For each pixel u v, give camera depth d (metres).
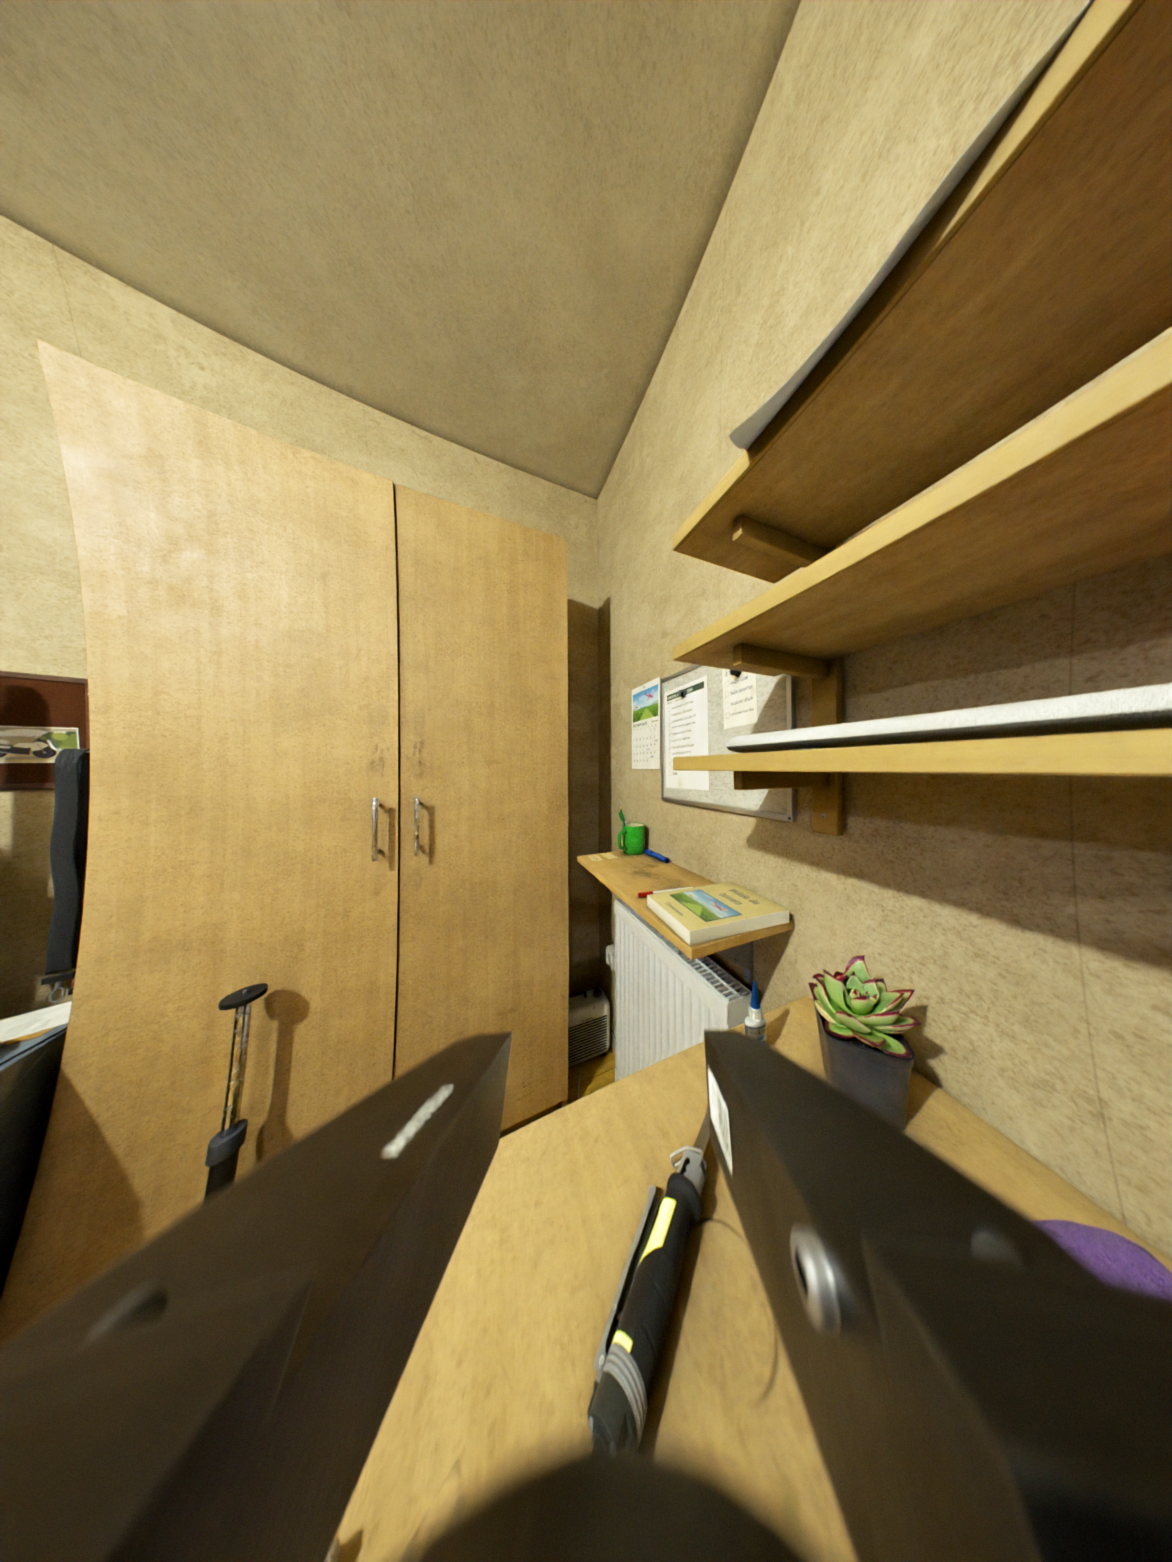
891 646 0.503
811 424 0.361
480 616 1.069
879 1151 0.064
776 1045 0.507
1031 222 0.258
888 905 0.507
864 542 0.287
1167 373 0.181
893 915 0.502
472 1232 0.320
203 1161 0.828
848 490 0.444
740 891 0.729
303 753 0.882
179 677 0.801
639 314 1.010
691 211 0.861
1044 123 0.229
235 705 0.834
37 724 0.962
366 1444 0.053
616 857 1.095
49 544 0.984
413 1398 0.257
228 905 0.829
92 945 0.759
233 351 1.131
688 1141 0.382
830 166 0.626
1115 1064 0.353
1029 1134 0.401
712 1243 0.311
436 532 1.020
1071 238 0.268
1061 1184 0.374
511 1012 1.102
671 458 1.045
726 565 0.597
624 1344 0.251
